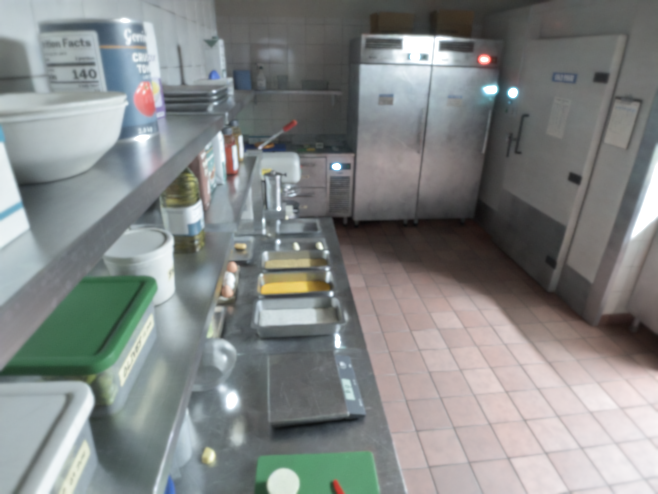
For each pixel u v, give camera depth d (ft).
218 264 2.818
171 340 2.043
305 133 15.045
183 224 2.840
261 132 14.864
